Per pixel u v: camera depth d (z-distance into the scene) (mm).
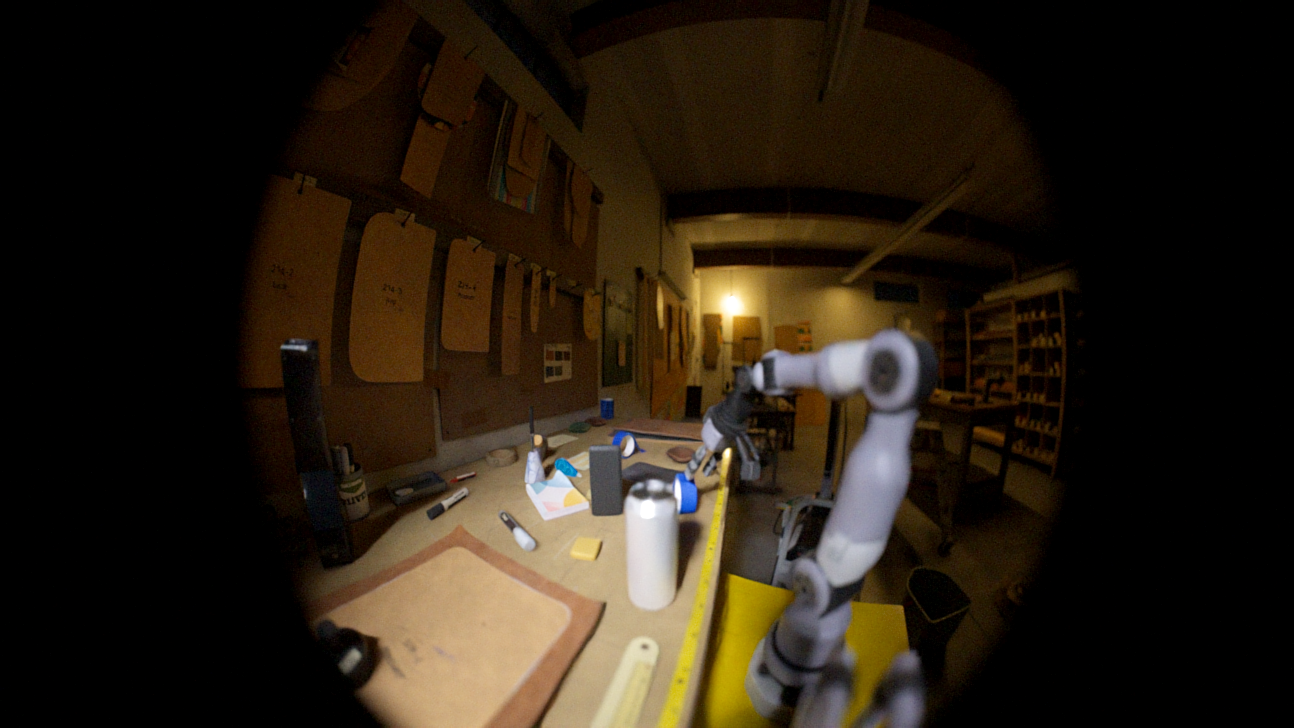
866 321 4698
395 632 133
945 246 2897
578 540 416
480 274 712
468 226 690
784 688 203
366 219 342
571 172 1139
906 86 953
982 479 1174
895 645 218
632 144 1985
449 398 657
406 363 483
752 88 1481
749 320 5424
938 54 567
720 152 2284
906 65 800
